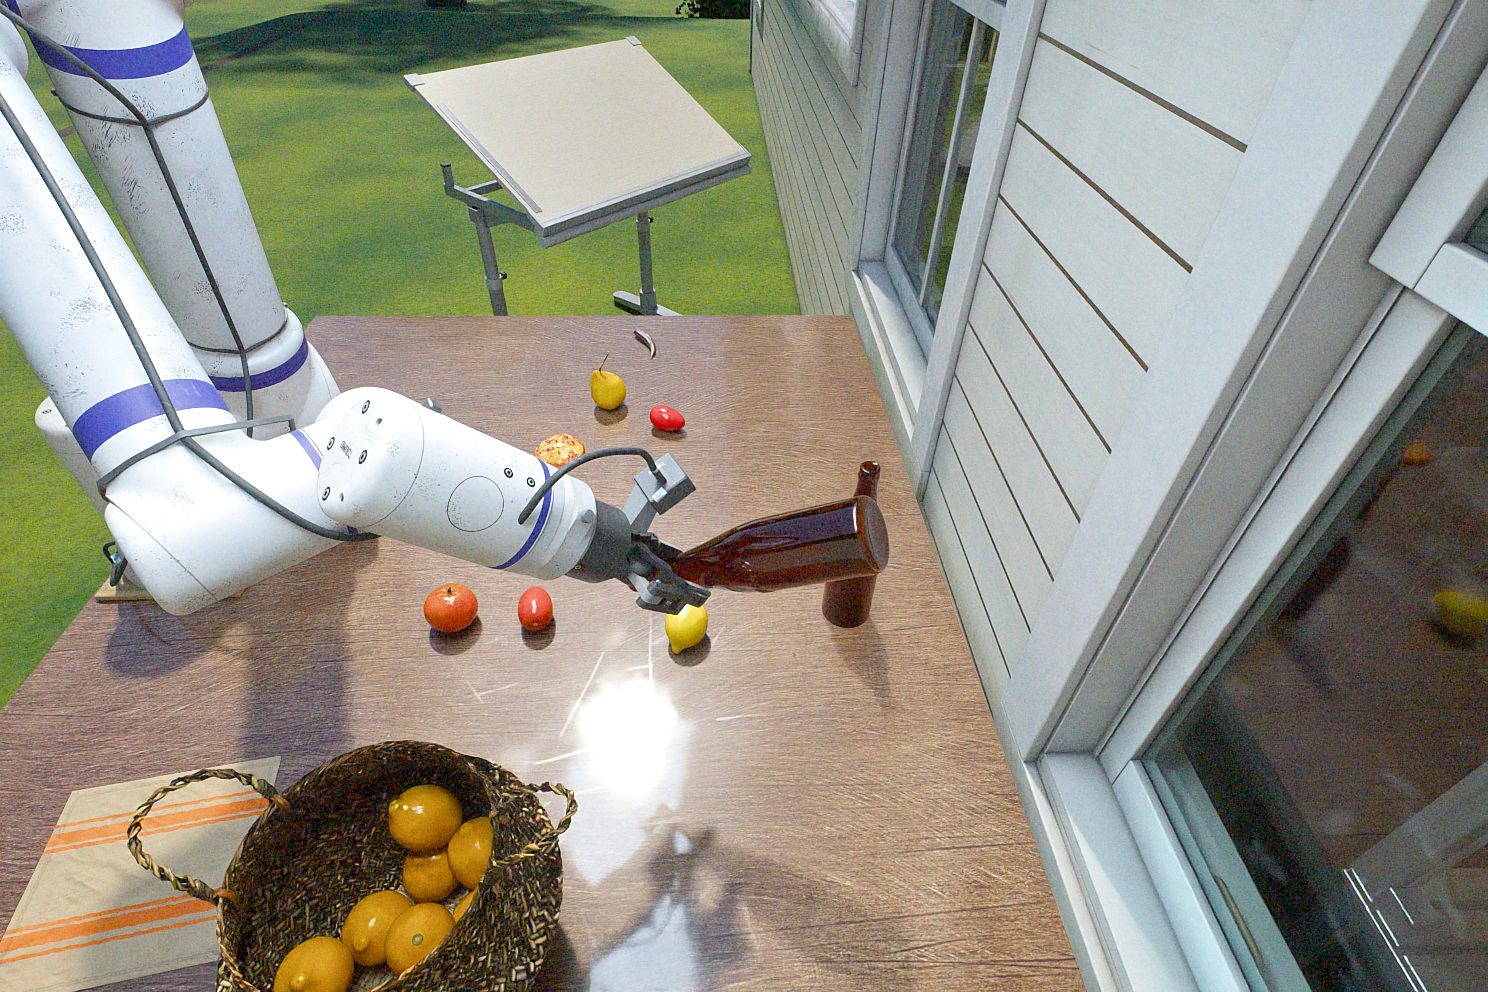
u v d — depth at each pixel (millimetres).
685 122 2823
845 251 2484
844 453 1425
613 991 747
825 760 943
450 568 1173
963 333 1336
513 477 571
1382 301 584
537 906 674
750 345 1725
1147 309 781
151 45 723
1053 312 994
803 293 3576
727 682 1027
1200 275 667
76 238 564
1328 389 635
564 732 962
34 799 877
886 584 1173
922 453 1538
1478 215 489
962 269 1289
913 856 856
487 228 2695
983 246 1230
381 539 1217
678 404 1535
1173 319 706
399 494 507
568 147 2505
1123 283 826
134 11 698
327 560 1178
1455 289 492
